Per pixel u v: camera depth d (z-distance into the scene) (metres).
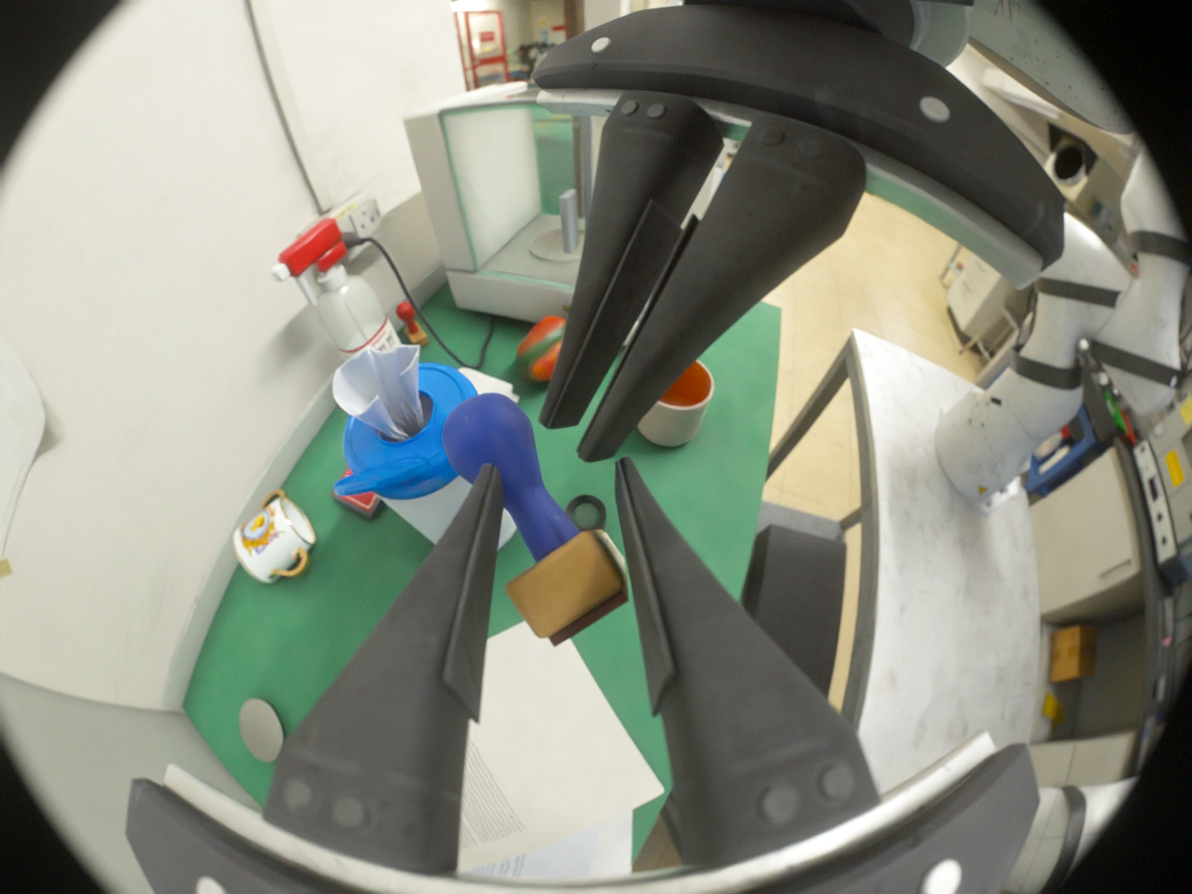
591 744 0.282
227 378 0.326
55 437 0.113
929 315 1.803
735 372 0.494
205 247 0.234
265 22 0.112
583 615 0.081
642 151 0.065
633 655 0.326
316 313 0.427
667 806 0.618
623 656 0.326
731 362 0.503
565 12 0.772
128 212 0.125
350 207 0.368
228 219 0.244
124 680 0.179
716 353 0.512
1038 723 0.435
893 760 0.214
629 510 0.079
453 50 0.372
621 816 0.243
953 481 0.361
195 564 0.319
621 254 0.075
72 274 0.091
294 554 0.340
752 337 0.530
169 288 0.211
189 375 0.272
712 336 0.076
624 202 0.070
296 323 0.402
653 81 0.061
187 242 0.209
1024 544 0.300
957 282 1.629
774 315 0.558
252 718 0.258
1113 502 0.374
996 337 1.436
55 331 0.091
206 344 0.283
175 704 0.241
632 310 0.088
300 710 0.285
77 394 0.134
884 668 0.269
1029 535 0.305
